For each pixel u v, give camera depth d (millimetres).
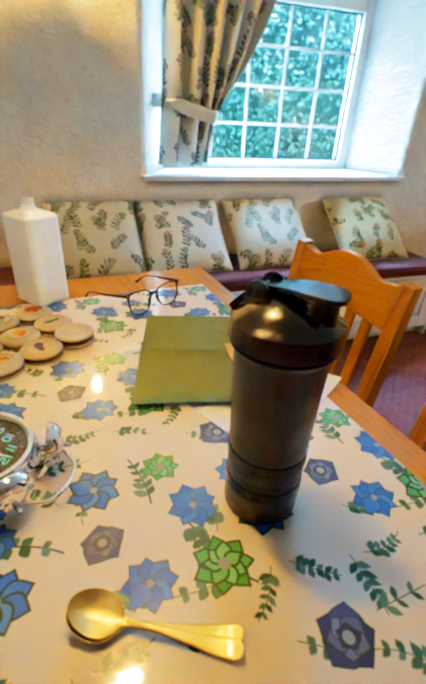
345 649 300
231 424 363
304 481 440
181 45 1813
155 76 1911
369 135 2401
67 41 1584
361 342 824
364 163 2474
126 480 432
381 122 2331
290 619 316
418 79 2135
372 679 284
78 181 1843
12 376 586
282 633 307
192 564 353
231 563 355
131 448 474
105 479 432
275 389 304
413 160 2327
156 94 1899
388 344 752
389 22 2146
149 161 1970
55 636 300
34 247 746
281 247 2001
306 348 278
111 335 718
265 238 1988
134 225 1875
